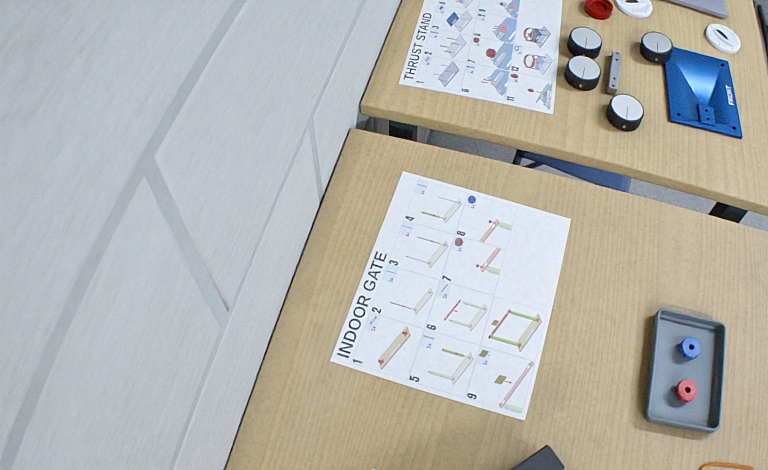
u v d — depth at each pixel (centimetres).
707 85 87.4
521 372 66.9
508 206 77.1
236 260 53.5
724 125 83.5
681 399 63.6
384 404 65.3
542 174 79.5
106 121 30.1
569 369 67.0
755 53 92.5
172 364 44.9
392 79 87.3
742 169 80.4
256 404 65.2
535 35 92.1
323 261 73.5
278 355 67.9
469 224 75.8
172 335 44.0
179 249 42.4
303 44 57.1
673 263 73.3
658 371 66.3
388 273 72.7
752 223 165.2
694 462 61.3
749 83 88.9
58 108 26.0
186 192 41.2
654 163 80.6
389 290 71.7
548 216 76.4
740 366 66.5
